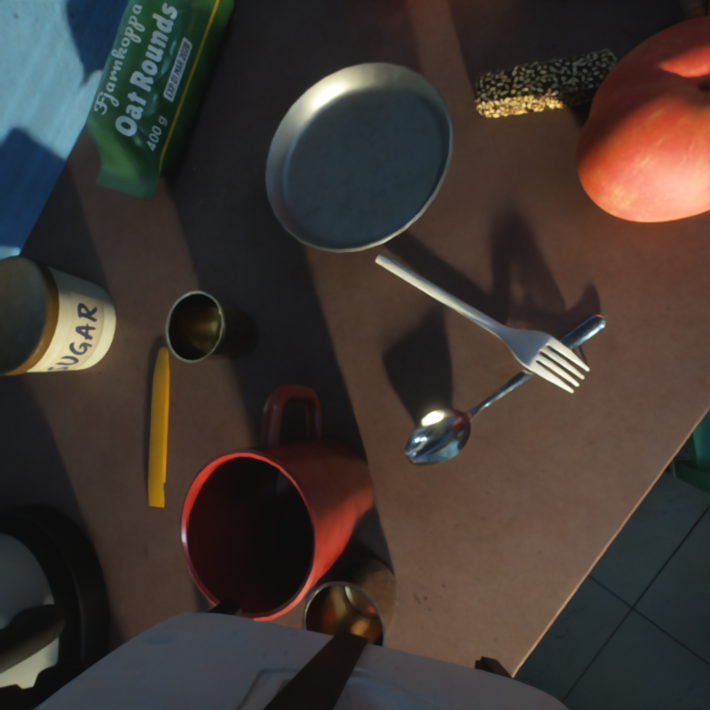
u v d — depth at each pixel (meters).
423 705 0.073
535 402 0.242
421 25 0.289
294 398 0.229
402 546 0.260
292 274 0.305
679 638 0.919
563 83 0.237
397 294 0.276
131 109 0.295
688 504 0.935
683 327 0.221
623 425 0.226
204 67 0.325
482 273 0.259
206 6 0.308
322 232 0.290
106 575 0.338
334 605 0.253
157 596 0.319
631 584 0.957
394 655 0.095
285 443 0.226
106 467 0.349
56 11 0.342
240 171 0.331
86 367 0.363
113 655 0.075
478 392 0.253
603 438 0.228
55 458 0.370
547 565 0.232
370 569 0.245
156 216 0.357
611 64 0.231
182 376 0.330
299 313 0.300
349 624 0.251
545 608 0.230
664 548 0.943
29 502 0.376
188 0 0.298
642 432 0.222
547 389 0.240
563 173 0.248
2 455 0.395
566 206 0.246
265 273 0.313
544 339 0.230
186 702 0.061
